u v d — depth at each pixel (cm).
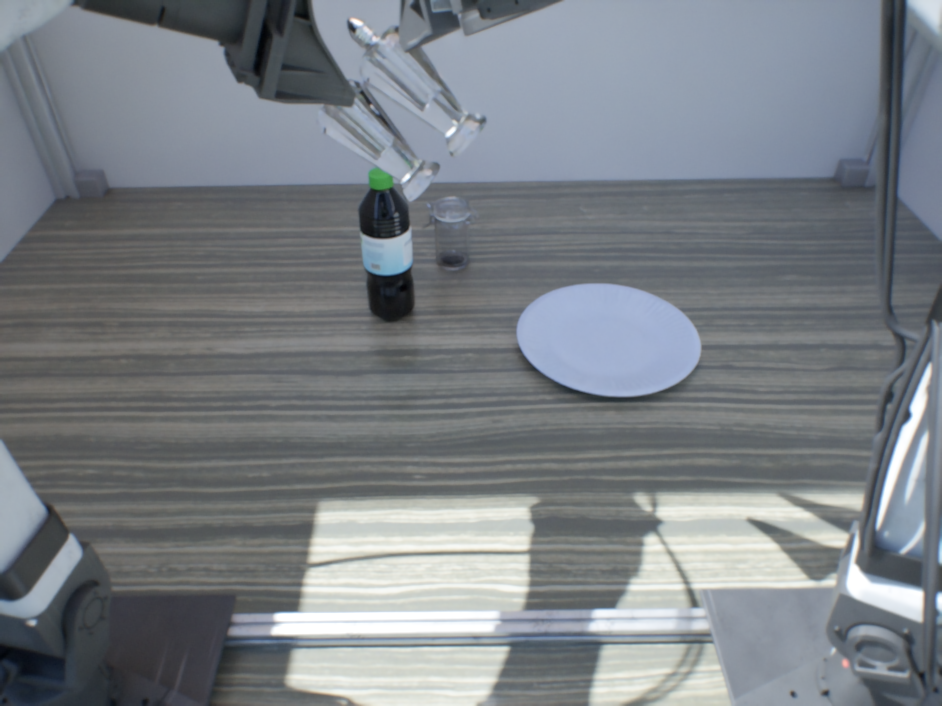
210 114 122.7
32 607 46.4
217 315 101.1
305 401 87.6
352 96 61.5
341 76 59.7
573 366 91.6
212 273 109.2
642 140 126.0
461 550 71.2
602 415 85.2
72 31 114.3
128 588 68.4
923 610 37.3
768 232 116.2
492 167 129.0
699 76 119.2
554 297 101.0
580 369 91.2
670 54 117.0
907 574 44.3
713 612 62.9
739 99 121.6
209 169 128.9
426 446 81.8
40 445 82.7
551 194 126.9
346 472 79.0
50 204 126.3
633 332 96.8
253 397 88.3
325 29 114.3
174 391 89.3
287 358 93.8
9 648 52.6
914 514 42.6
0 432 84.3
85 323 100.1
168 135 125.0
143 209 124.7
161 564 70.4
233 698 60.4
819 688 56.2
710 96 121.2
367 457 80.6
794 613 62.7
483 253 112.5
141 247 115.2
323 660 62.8
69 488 77.8
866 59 117.6
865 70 118.7
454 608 66.4
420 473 78.8
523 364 92.3
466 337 96.7
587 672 61.7
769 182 129.2
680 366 89.6
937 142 114.1
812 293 103.3
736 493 76.1
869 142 125.8
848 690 53.4
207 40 115.2
